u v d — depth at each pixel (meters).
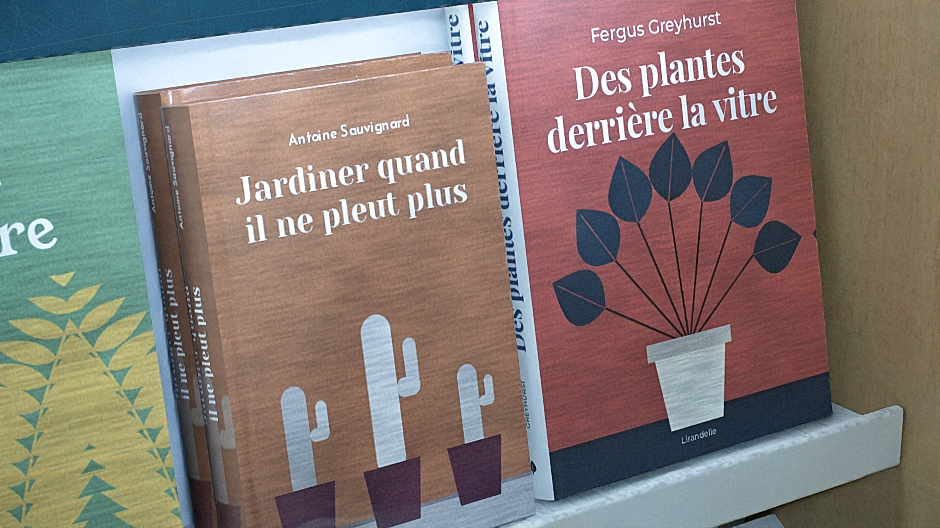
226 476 0.869
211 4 0.716
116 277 0.842
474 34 0.962
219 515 0.882
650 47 0.997
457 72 0.916
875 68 1.043
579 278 0.980
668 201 1.010
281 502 0.878
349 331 0.892
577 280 0.980
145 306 0.850
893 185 1.047
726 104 1.029
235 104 0.850
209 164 0.846
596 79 0.978
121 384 0.846
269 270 0.866
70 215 0.828
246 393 0.864
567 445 0.983
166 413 0.947
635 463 1.009
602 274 0.988
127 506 0.851
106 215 0.837
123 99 0.889
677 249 1.016
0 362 0.814
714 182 1.027
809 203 1.068
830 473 1.047
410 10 0.769
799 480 1.034
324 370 0.886
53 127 0.821
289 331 0.874
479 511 0.942
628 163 0.993
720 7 1.022
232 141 0.851
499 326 0.940
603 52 0.979
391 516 0.913
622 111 0.989
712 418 1.038
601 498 0.956
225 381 0.858
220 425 0.865
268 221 0.864
